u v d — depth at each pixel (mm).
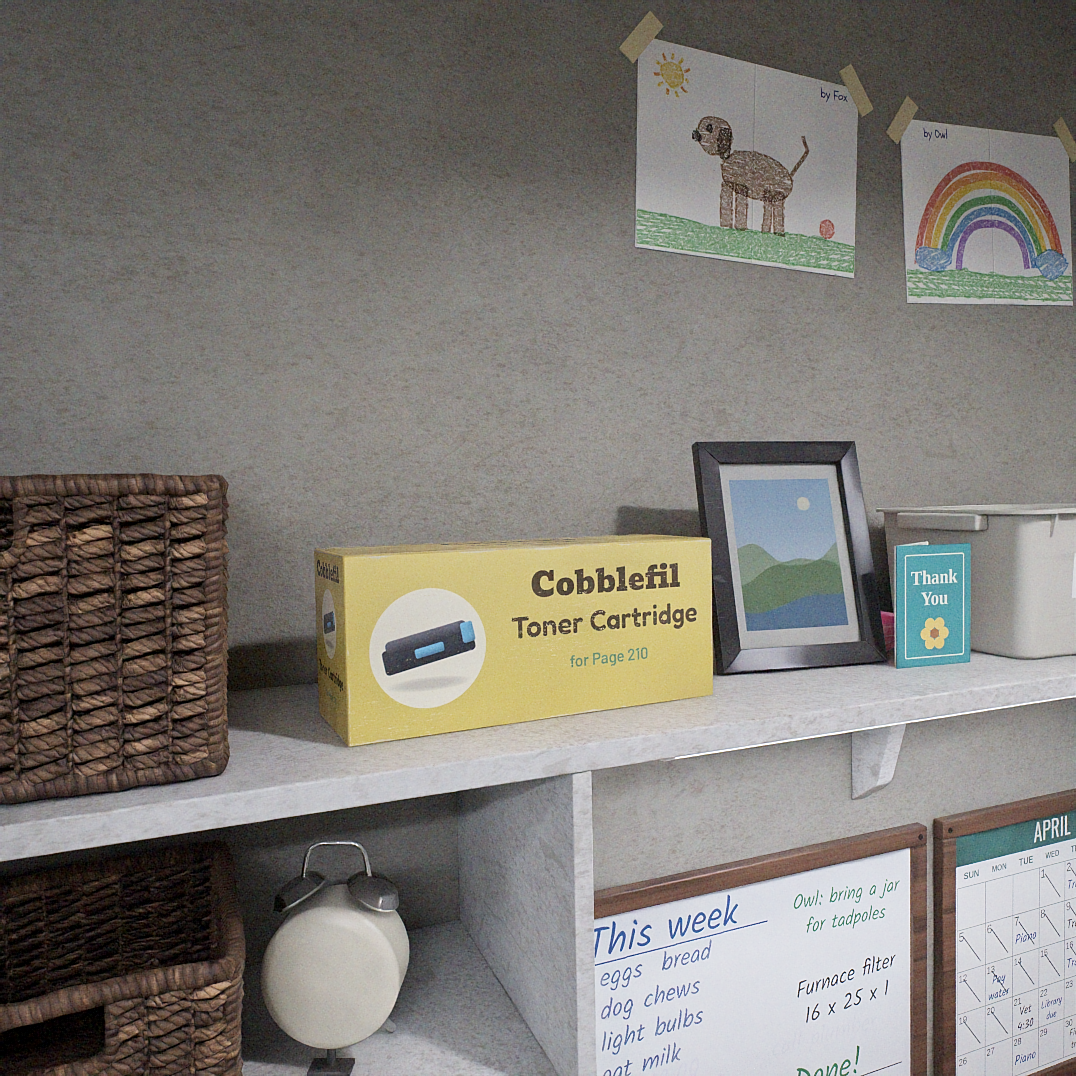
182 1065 496
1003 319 1045
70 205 665
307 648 744
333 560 568
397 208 761
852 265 953
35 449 661
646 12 848
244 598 723
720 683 711
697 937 893
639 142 847
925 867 1003
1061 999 1108
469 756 525
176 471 700
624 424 853
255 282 718
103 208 673
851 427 962
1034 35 1049
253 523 723
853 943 973
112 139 674
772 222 910
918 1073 1009
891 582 918
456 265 783
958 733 1039
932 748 1024
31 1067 594
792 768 946
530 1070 590
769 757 934
